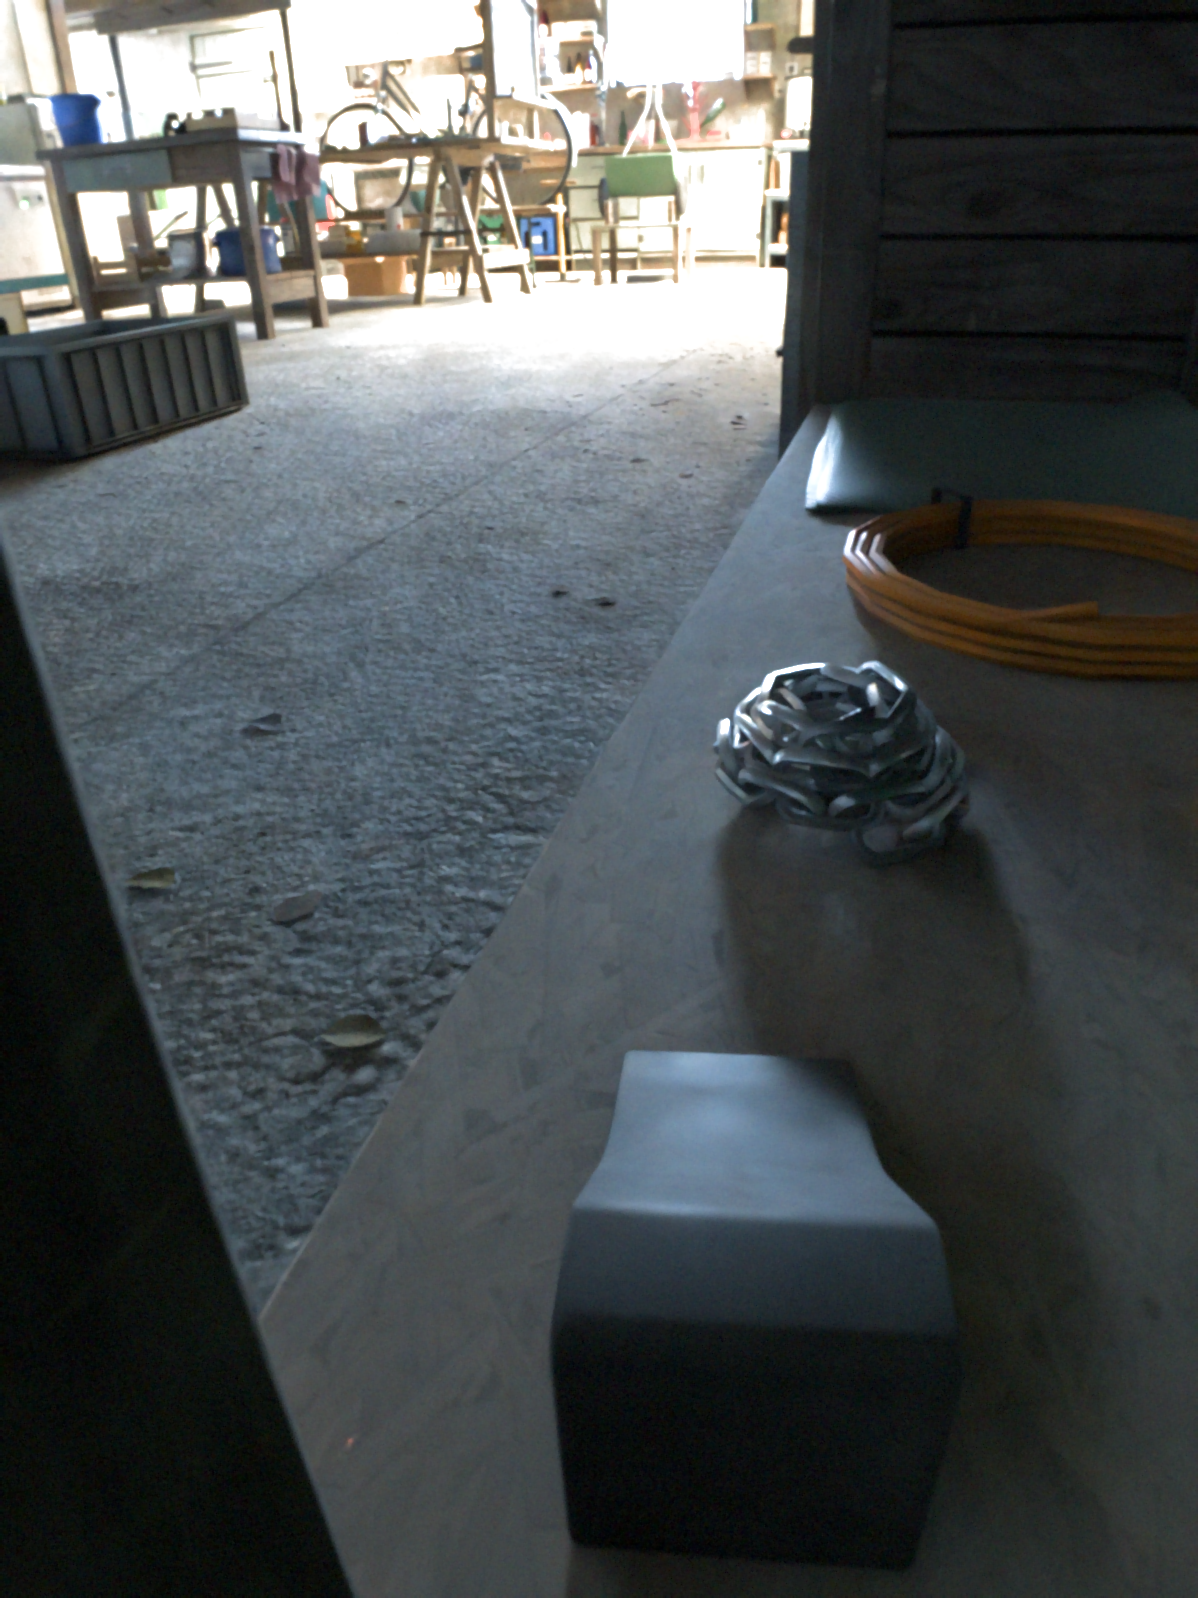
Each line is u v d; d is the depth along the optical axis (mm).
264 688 1005
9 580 69
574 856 372
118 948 83
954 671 504
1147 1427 190
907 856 357
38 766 73
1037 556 661
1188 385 1249
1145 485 794
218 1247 101
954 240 1258
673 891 351
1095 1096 264
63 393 1999
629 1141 229
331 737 905
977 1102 264
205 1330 100
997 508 674
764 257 7813
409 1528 180
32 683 72
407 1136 261
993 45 1143
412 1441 194
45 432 2067
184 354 2321
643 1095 252
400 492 1697
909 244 1267
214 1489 104
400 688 993
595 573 1282
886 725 362
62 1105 79
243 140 3810
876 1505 160
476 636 1107
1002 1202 237
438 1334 214
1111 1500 179
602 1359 149
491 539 1431
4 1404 75
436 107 8084
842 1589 169
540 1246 232
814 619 572
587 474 1761
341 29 8098
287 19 3969
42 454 2083
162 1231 92
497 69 4869
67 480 1908
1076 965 310
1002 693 480
